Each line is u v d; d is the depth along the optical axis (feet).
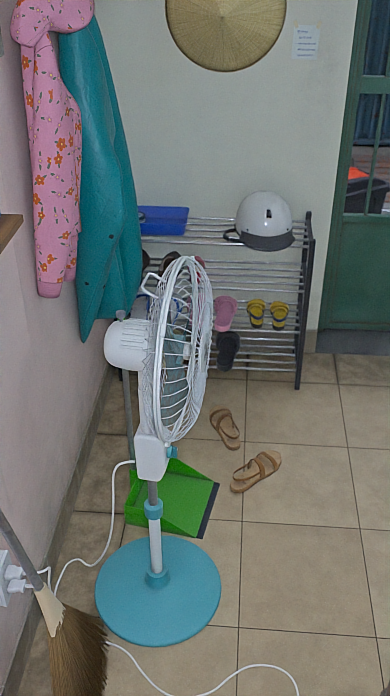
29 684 5.969
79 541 7.268
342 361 10.003
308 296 8.546
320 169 8.575
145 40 7.861
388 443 8.534
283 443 8.537
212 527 7.423
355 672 6.055
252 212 8.189
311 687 5.943
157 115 8.351
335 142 8.362
